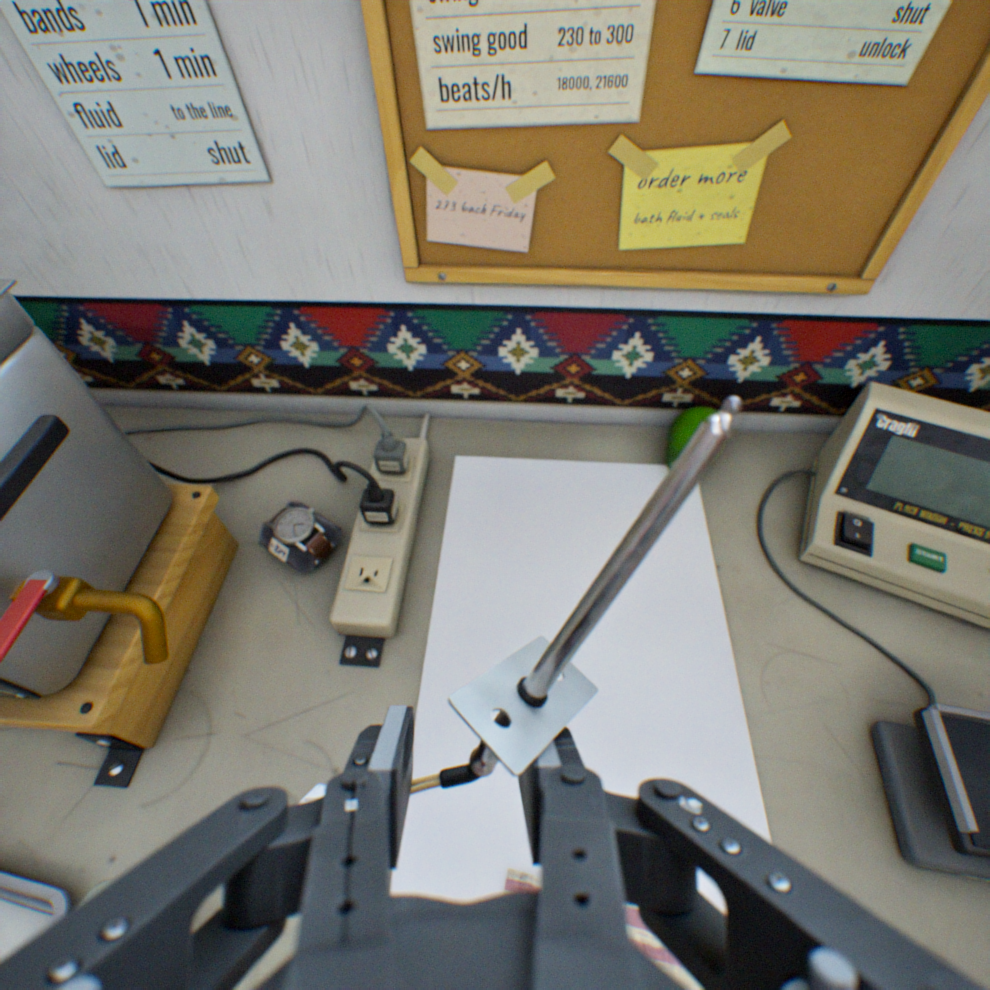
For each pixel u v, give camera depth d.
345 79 0.368
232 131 0.396
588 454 0.578
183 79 0.372
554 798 0.105
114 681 0.349
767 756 0.390
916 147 0.363
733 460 0.568
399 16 0.331
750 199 0.396
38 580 0.284
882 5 0.307
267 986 0.067
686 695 0.417
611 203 0.410
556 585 0.479
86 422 0.337
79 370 0.610
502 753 0.116
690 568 0.486
